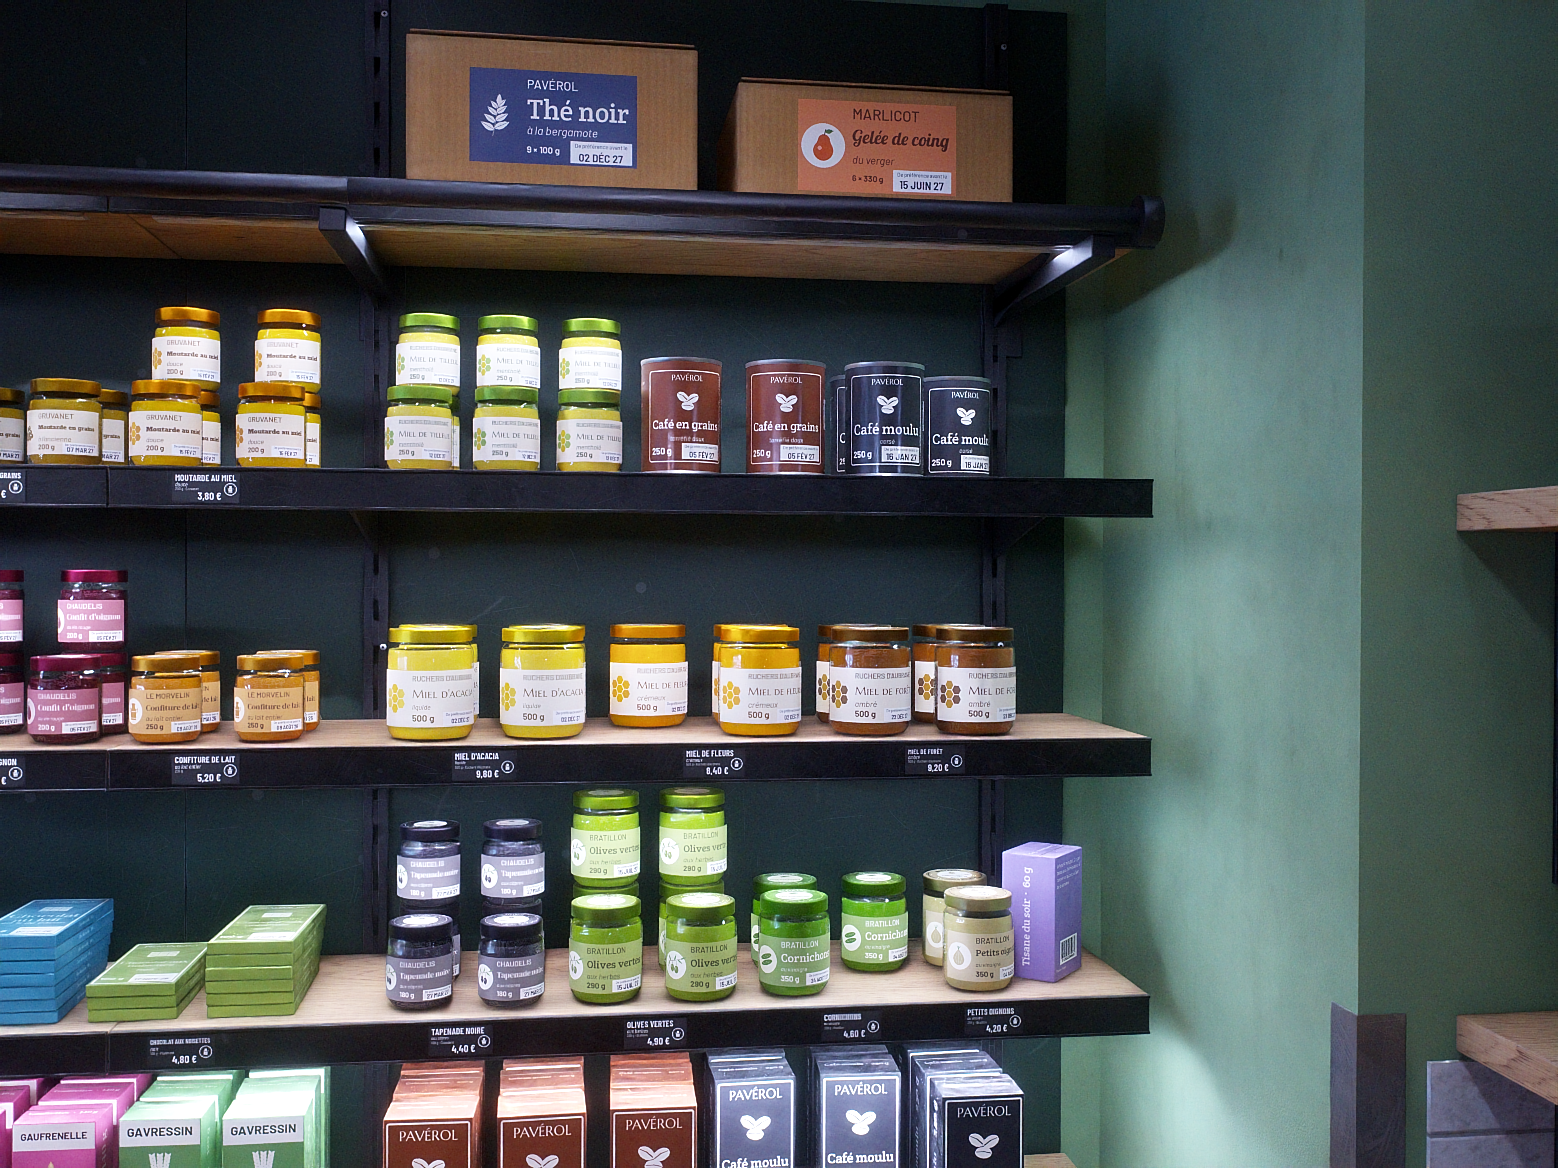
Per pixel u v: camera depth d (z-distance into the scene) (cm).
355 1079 168.3
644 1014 144.6
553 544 170.8
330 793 167.6
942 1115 150.9
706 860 156.6
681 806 156.5
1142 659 167.7
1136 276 169.9
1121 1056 173.8
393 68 167.9
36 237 153.1
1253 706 140.2
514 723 146.4
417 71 143.5
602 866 154.8
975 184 151.3
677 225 144.6
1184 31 156.6
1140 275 168.7
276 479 139.7
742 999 149.6
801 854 175.0
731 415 173.4
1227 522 145.9
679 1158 148.0
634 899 150.8
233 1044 139.7
